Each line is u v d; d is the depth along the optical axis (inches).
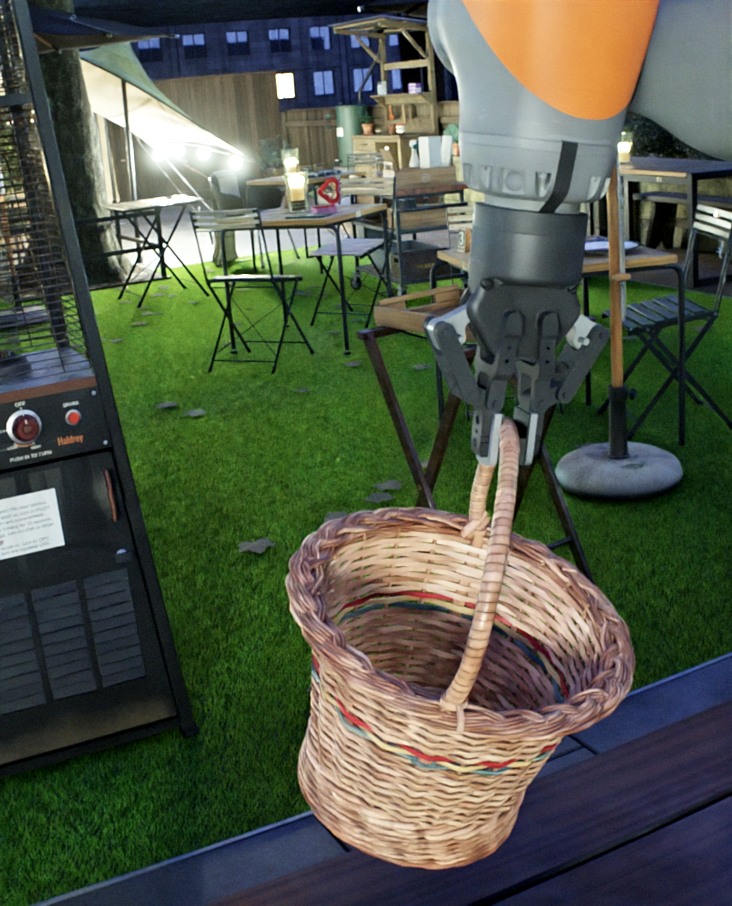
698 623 119.67
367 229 327.00
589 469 157.64
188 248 457.27
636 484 154.21
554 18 26.19
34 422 93.94
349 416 205.67
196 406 221.62
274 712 109.17
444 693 28.46
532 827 40.31
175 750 104.56
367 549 34.64
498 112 27.66
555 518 151.89
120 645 101.75
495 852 39.14
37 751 99.96
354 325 282.67
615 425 159.47
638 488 154.22
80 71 368.22
